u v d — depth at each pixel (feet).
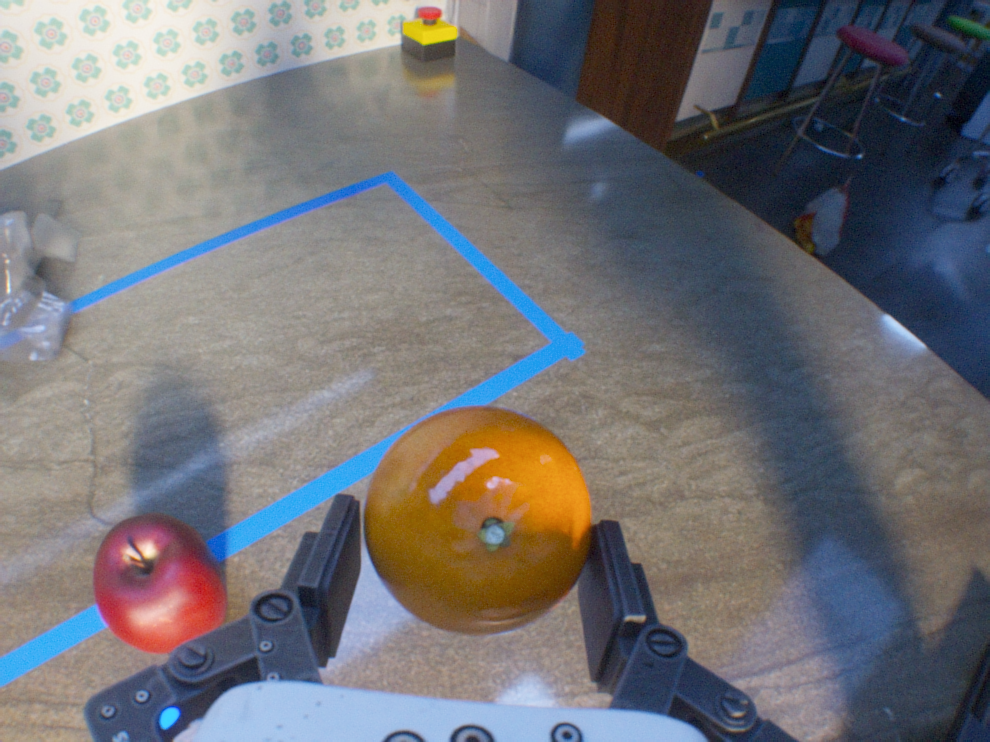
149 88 2.297
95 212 1.862
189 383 1.428
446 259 1.825
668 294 1.818
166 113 2.363
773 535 1.296
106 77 2.121
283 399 1.427
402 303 1.682
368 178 2.089
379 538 0.474
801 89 9.781
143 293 1.620
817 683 1.063
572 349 1.624
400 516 0.461
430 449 0.479
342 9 2.653
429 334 1.613
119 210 1.876
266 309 1.620
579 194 2.139
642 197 2.173
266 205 1.939
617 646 0.417
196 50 2.324
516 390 1.514
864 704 1.028
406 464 0.480
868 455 1.471
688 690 0.372
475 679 1.046
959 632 1.134
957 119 11.997
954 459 1.484
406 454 0.489
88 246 1.740
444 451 0.473
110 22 1.970
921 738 0.974
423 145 2.276
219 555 1.149
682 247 1.990
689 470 1.399
